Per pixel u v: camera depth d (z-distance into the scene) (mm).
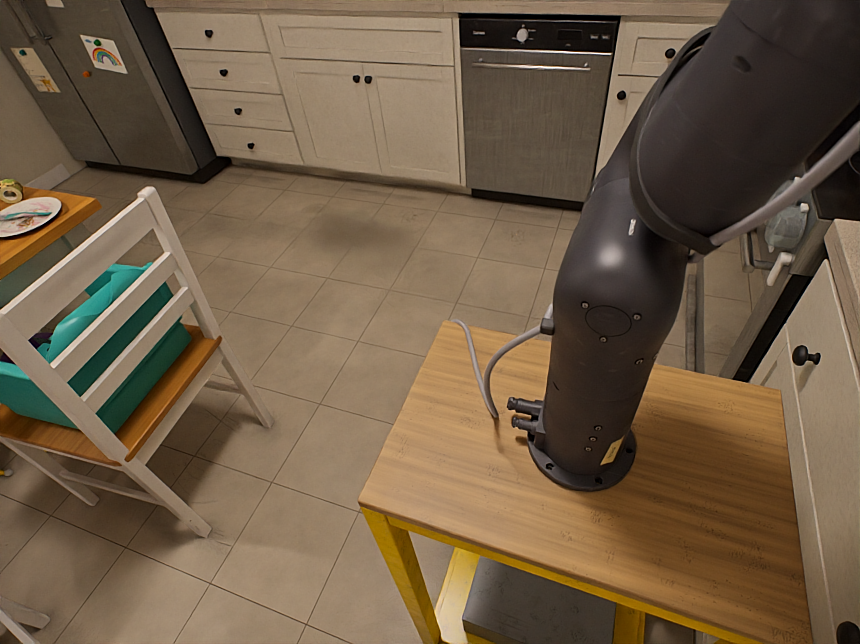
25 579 1394
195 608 1309
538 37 1869
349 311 2055
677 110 286
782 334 945
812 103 242
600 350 402
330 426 1672
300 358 1894
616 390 441
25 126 2808
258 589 1331
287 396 1773
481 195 2557
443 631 1101
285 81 2401
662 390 639
